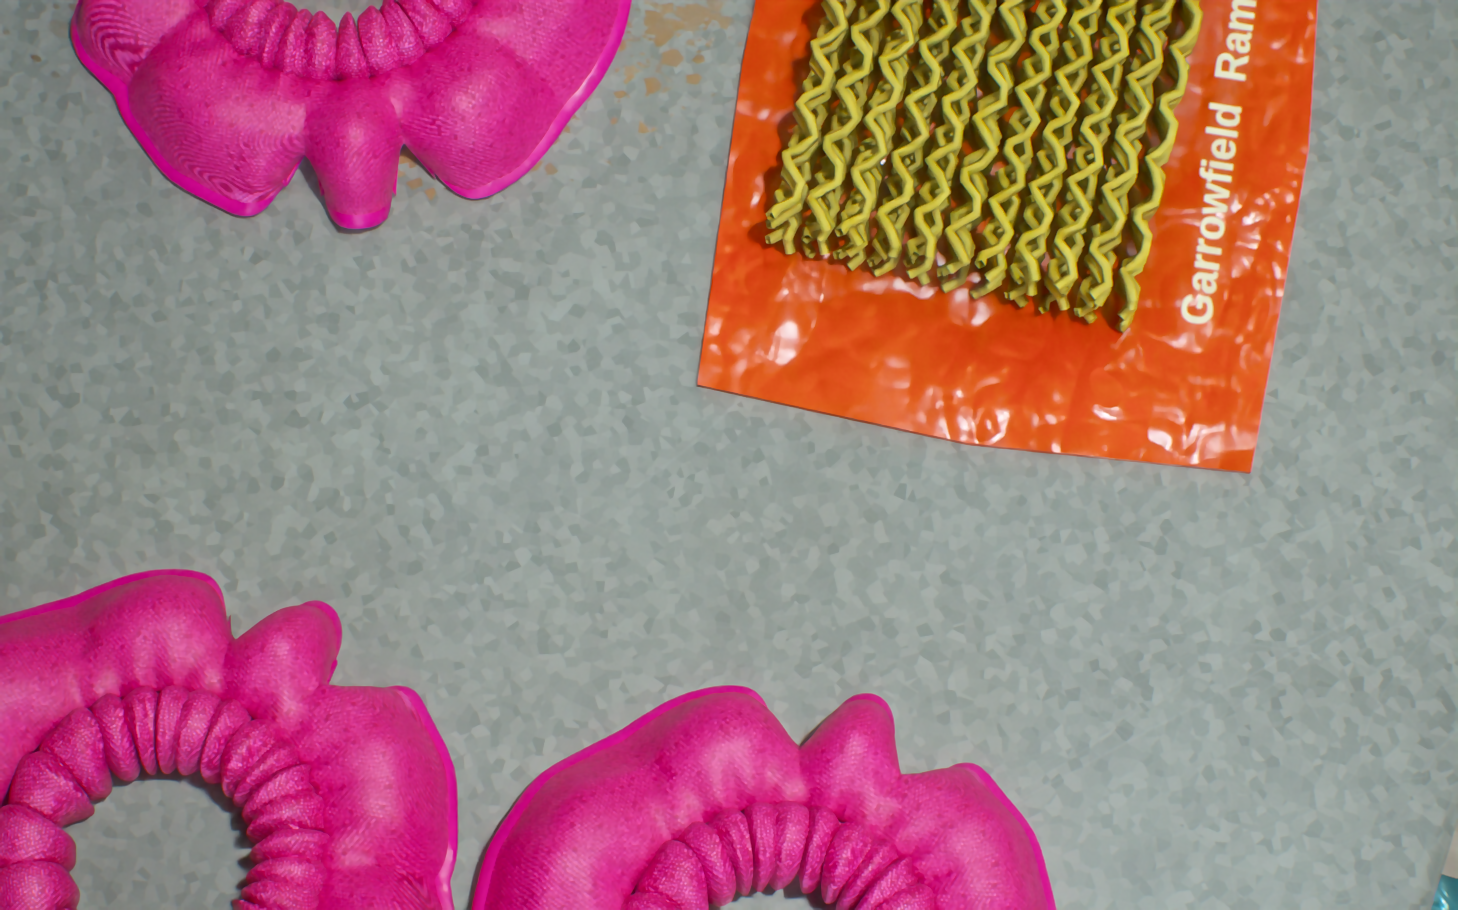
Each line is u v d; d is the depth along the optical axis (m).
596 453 0.848
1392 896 0.817
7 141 0.870
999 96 0.856
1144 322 0.855
